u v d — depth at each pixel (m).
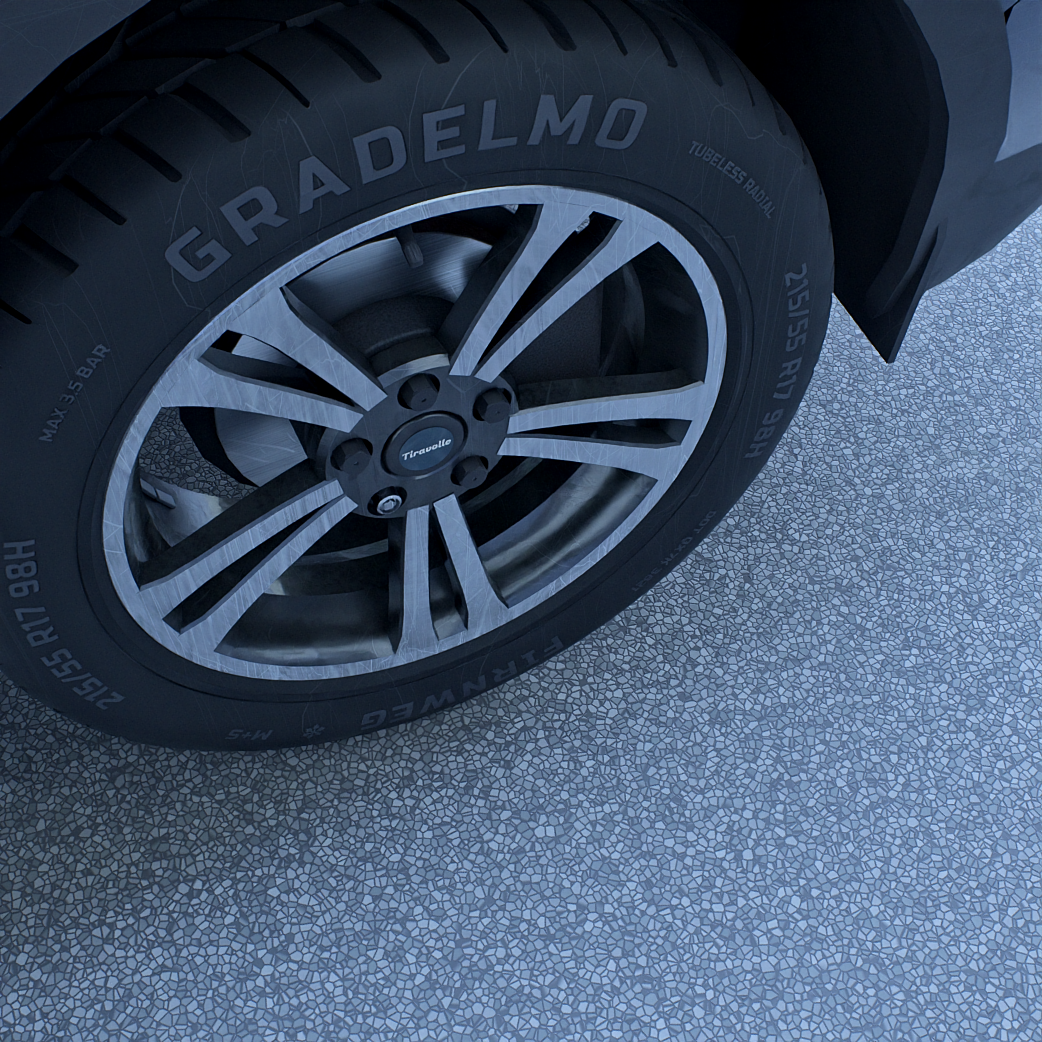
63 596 0.857
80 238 0.693
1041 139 0.973
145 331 0.731
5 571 0.817
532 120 0.740
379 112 0.698
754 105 0.823
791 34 1.112
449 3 0.717
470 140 0.731
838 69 1.047
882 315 1.080
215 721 1.033
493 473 1.192
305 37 0.698
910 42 0.888
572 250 0.882
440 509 1.023
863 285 1.097
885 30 0.936
